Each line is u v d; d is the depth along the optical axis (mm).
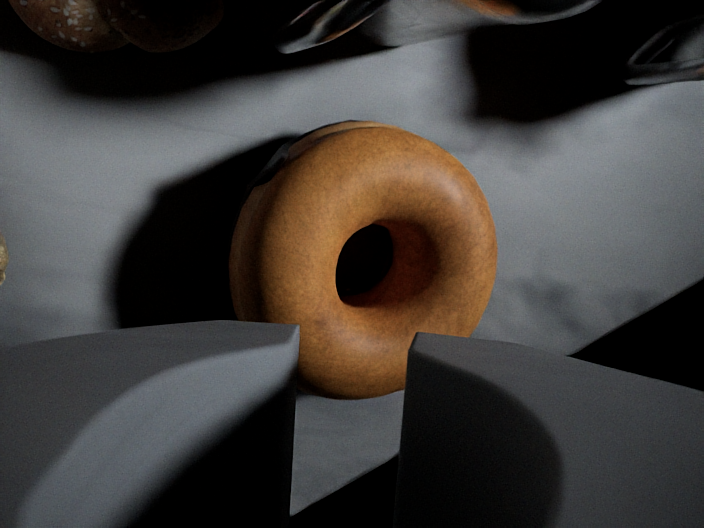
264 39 271
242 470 69
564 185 335
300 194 238
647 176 352
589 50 327
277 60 274
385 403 318
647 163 351
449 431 66
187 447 59
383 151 246
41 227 253
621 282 357
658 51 312
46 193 252
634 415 52
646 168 351
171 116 263
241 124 273
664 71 283
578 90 329
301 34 218
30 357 57
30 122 246
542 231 334
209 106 268
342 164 242
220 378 63
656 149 351
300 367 253
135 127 259
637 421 51
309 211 237
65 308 261
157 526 56
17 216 250
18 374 52
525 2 194
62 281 259
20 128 245
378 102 293
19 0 222
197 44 263
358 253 301
